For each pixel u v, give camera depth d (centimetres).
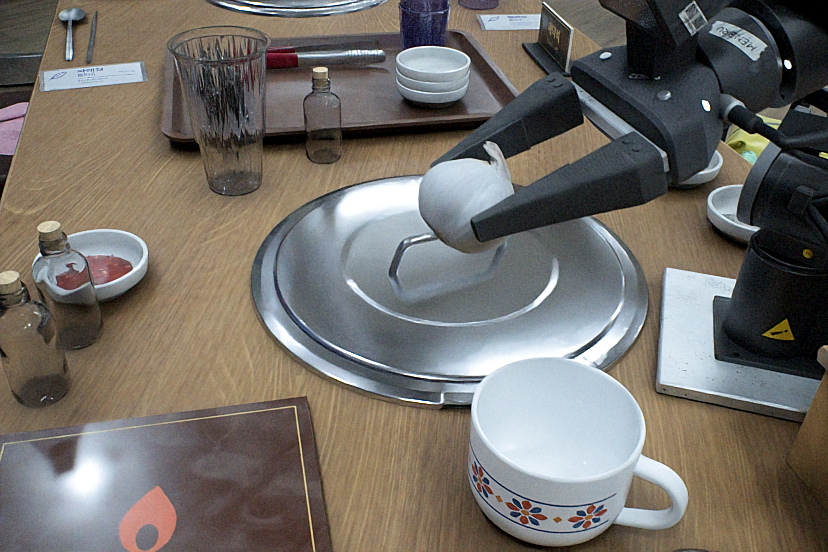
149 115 96.3
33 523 47.4
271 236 74.1
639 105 35.9
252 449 52.6
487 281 68.2
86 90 101.8
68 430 53.5
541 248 72.6
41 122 93.9
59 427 53.7
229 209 79.0
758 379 59.1
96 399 57.2
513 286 67.7
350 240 72.7
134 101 99.5
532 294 66.9
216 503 49.0
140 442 52.8
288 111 97.6
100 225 76.0
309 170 86.1
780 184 54.5
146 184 82.6
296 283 67.2
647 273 72.0
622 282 68.7
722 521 50.0
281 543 46.8
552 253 71.8
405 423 56.1
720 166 84.0
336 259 70.0
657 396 59.1
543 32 116.5
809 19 36.3
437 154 90.0
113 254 70.9
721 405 58.3
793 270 56.0
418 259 70.6
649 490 51.9
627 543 48.5
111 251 71.0
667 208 81.6
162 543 46.6
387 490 51.3
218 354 61.5
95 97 100.1
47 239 56.8
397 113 98.0
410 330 62.4
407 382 58.4
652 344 63.9
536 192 35.4
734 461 54.1
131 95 100.9
